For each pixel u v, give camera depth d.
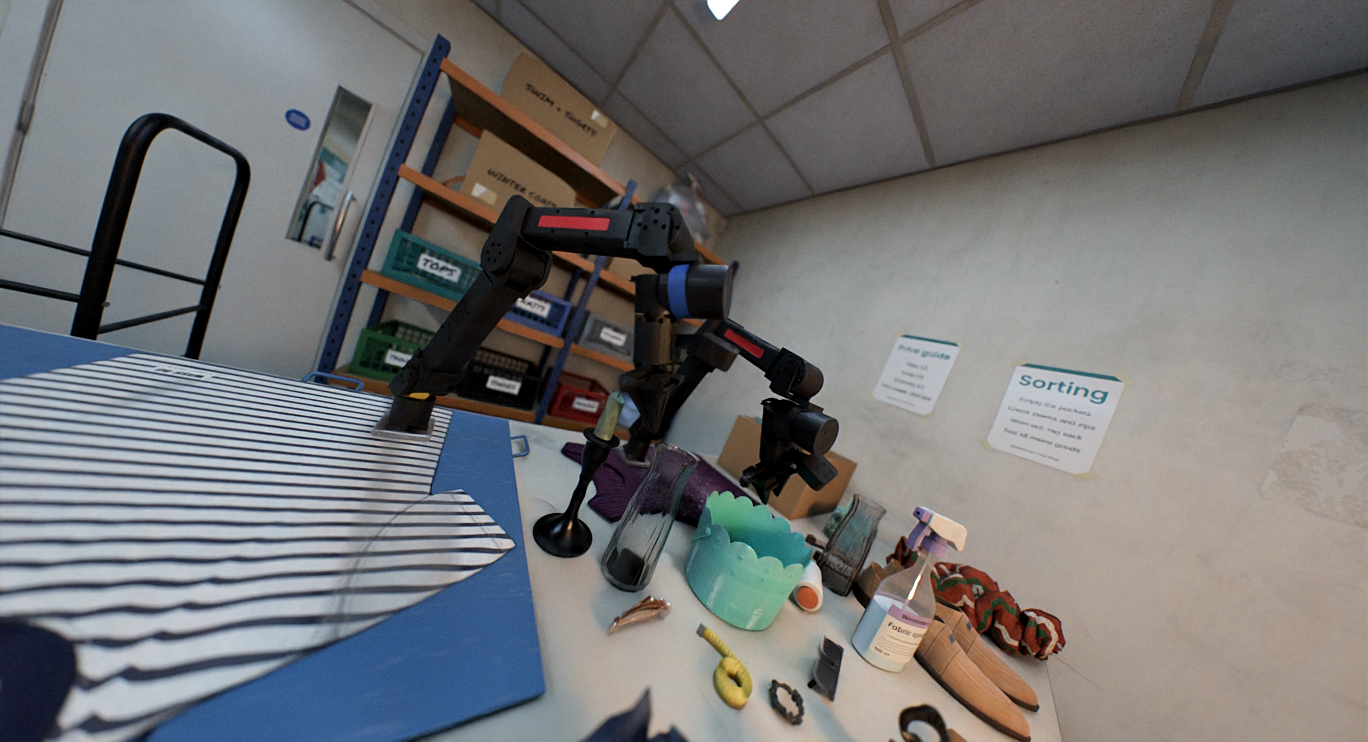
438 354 0.443
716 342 0.316
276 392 0.435
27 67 0.764
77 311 0.540
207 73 0.950
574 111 1.273
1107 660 0.591
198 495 0.251
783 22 0.921
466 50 1.306
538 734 0.212
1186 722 0.503
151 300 1.017
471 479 0.455
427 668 0.215
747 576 0.384
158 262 1.004
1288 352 0.527
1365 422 0.455
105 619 0.162
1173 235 0.678
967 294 1.002
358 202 1.263
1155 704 0.533
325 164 4.301
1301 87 0.576
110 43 0.833
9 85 0.756
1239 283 0.589
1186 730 0.501
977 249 1.011
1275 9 0.511
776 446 0.465
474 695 0.212
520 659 0.249
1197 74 0.633
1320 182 0.539
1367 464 0.445
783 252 1.774
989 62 0.795
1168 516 0.586
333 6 1.059
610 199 1.643
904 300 1.166
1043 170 0.916
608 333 1.652
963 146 1.055
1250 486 0.523
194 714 0.148
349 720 0.173
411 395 0.463
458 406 1.323
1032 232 0.902
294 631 0.198
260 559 0.229
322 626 0.208
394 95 1.226
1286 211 0.563
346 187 1.226
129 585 0.179
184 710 0.148
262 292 1.174
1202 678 0.505
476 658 0.235
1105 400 0.700
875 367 1.186
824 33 0.905
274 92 1.045
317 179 3.388
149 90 0.896
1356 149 0.516
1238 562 0.511
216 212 1.049
